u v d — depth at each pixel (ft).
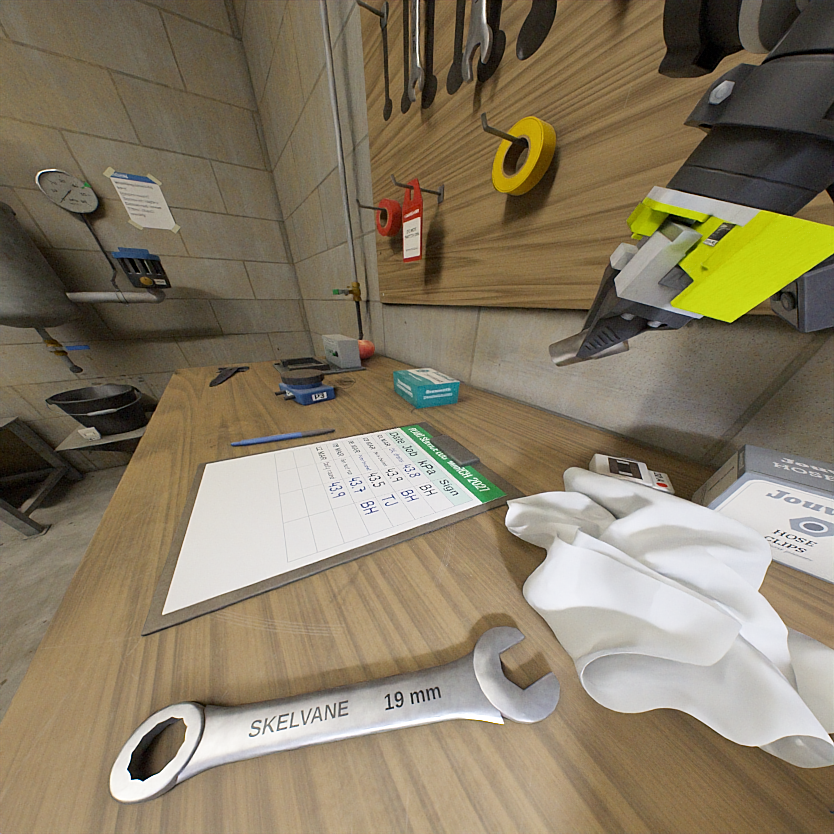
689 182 0.388
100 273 3.947
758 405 0.978
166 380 5.027
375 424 1.503
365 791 0.383
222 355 5.255
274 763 0.405
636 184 0.999
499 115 1.292
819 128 0.297
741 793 0.384
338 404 1.782
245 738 0.413
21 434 4.273
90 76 3.123
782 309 0.503
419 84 1.468
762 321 0.906
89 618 0.586
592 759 0.411
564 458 1.194
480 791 0.384
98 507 4.331
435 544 0.770
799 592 0.650
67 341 4.147
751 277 0.285
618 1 0.886
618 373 1.307
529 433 1.416
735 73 0.319
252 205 4.348
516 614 0.600
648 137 0.935
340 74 2.180
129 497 0.940
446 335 2.234
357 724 0.429
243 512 0.858
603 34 0.937
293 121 3.105
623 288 0.435
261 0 2.761
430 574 0.686
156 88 3.371
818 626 0.582
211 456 1.187
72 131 3.249
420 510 0.872
